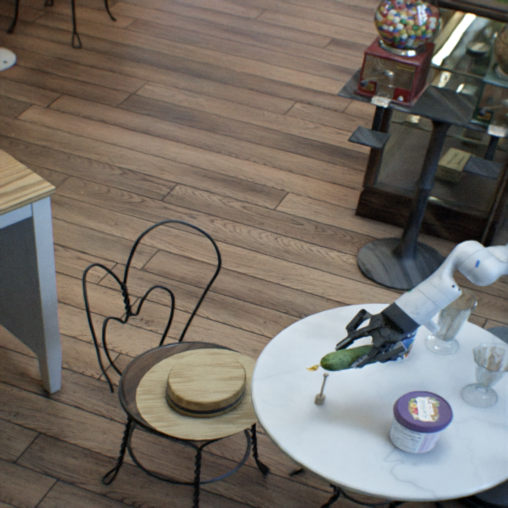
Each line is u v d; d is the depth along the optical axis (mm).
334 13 5197
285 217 3861
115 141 4170
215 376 2529
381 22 2983
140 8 5094
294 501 2868
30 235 2608
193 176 4020
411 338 2288
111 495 2840
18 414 3039
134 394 2561
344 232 3816
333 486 2473
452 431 2186
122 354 3260
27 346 3020
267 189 3988
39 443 2962
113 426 3031
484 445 2162
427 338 2402
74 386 3141
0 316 3051
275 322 3422
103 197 3878
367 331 2083
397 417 2075
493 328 3057
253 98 4498
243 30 4983
